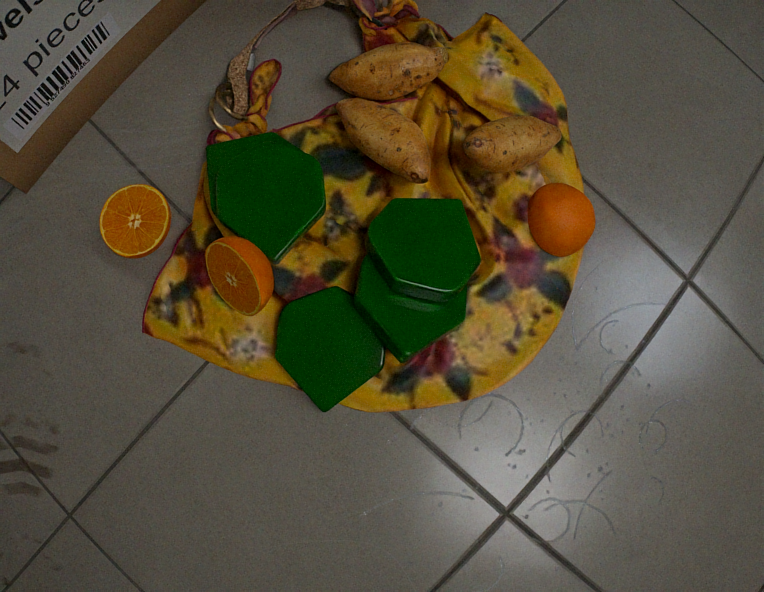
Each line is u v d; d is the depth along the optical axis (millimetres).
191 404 535
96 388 535
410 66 539
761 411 539
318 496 522
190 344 539
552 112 580
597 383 543
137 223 531
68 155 576
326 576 509
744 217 577
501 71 573
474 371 532
